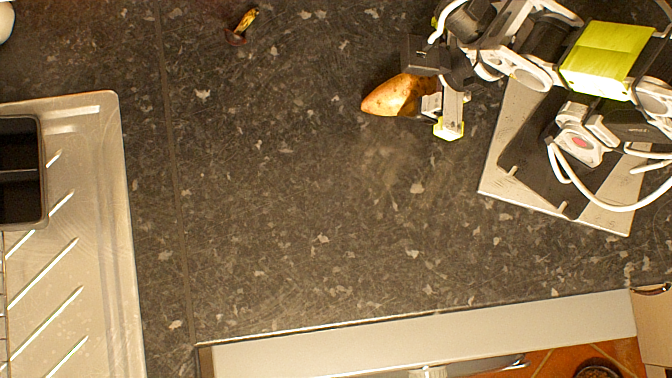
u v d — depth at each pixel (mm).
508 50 880
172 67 1139
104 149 1122
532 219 1110
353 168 1120
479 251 1104
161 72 1137
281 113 1131
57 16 1150
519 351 1149
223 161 1120
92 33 1146
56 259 1106
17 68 1138
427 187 1116
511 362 1400
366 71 1140
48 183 1124
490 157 1110
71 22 1148
